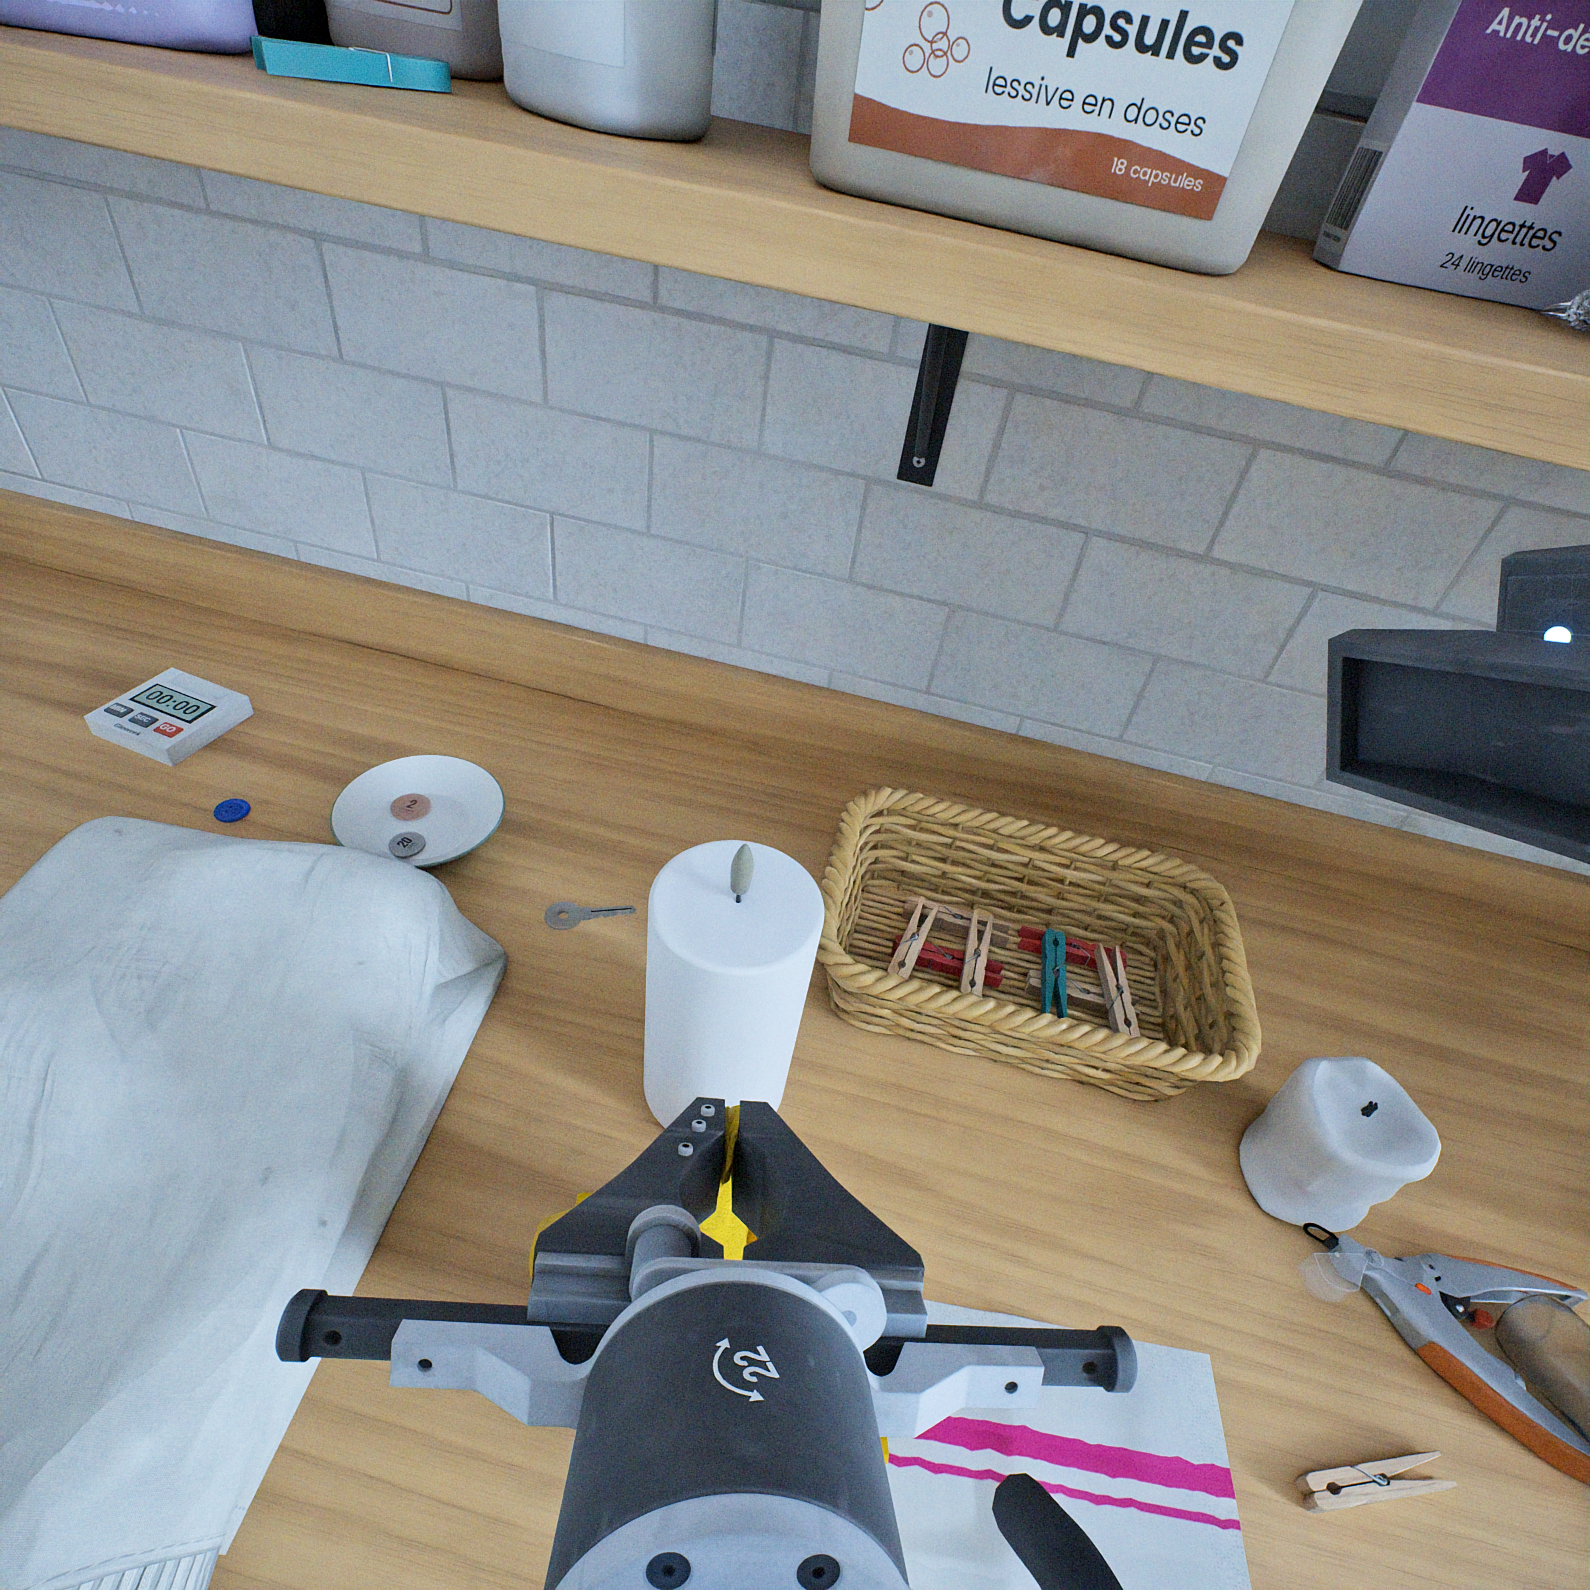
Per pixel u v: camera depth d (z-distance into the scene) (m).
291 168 0.305
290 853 0.455
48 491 0.720
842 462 0.573
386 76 0.349
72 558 0.740
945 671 0.657
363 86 0.346
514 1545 0.332
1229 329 0.280
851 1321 0.173
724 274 0.300
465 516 0.656
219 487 0.683
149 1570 0.292
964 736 0.671
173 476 0.685
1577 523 0.507
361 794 0.585
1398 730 0.148
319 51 0.331
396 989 0.428
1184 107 0.269
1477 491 0.508
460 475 0.635
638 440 0.592
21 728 0.609
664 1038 0.412
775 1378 0.142
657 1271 0.172
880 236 0.283
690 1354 0.147
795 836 0.645
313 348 0.596
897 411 0.546
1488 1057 0.585
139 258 0.581
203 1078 0.395
